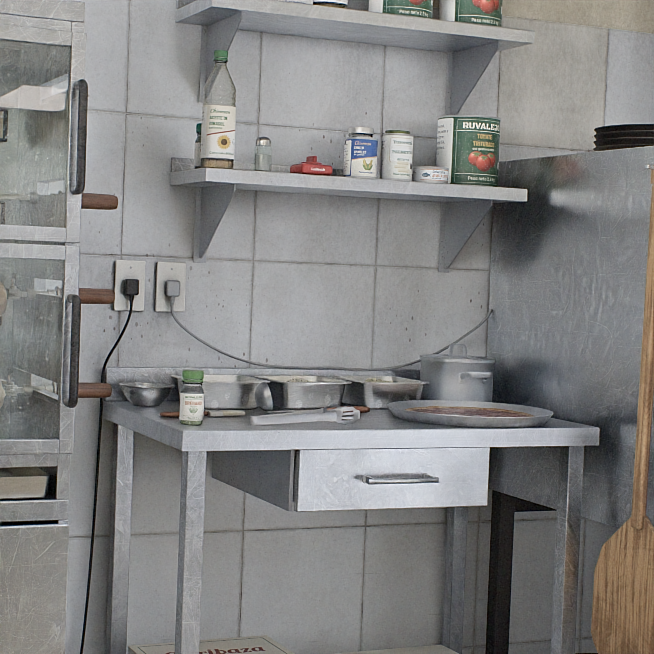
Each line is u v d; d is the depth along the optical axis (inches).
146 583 137.78
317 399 134.02
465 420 123.89
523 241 143.07
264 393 128.11
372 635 147.60
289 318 142.17
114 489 133.42
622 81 156.09
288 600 143.69
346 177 132.38
